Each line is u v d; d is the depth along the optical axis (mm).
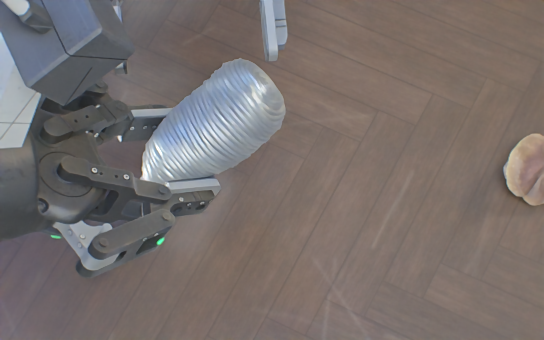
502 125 1102
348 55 1136
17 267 1065
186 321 1040
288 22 1153
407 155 1093
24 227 703
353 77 1127
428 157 1092
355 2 1159
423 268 1051
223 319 1039
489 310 1034
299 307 1041
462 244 1058
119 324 1041
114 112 775
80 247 710
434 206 1073
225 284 1052
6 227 695
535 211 1068
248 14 1158
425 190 1079
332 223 1070
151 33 1154
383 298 1041
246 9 1160
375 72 1128
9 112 657
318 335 1030
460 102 1113
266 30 784
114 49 617
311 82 1126
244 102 749
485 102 1112
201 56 1142
